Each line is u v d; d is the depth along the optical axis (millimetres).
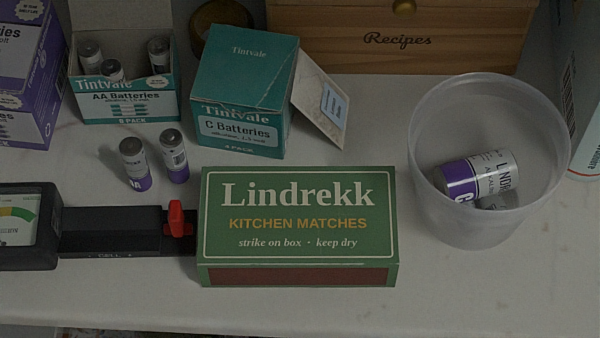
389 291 612
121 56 663
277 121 616
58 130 669
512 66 677
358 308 606
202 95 613
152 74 682
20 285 615
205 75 620
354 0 619
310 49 664
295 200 602
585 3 614
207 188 606
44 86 640
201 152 660
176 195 645
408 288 613
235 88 615
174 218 599
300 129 669
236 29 637
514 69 681
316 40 656
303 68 637
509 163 605
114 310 607
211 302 609
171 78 626
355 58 672
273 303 608
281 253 585
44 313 607
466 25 639
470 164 605
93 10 632
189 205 641
